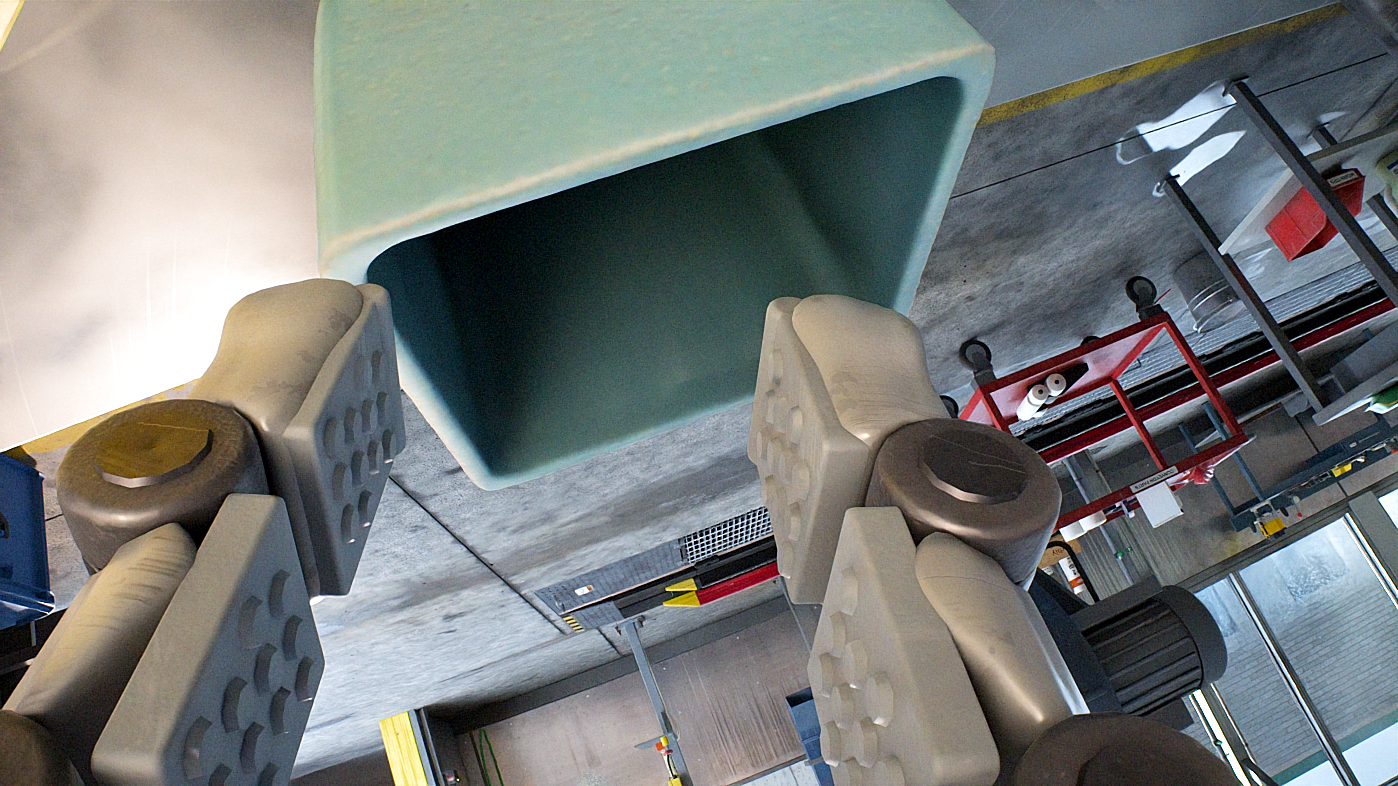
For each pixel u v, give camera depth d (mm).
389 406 78
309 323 68
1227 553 6977
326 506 63
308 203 213
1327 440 7342
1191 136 2487
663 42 109
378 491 77
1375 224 4183
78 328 217
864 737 50
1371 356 2250
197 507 52
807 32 109
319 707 4761
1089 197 2598
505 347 182
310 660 58
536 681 6412
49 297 203
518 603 4249
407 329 122
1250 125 2571
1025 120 2080
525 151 102
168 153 182
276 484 61
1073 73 286
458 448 151
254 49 169
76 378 233
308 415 61
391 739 5664
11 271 191
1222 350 5287
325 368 66
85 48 153
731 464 3548
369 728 5832
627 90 105
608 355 182
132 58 159
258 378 62
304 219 217
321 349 67
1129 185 2629
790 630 6899
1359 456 6647
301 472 61
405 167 102
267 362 64
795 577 71
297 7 165
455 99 107
